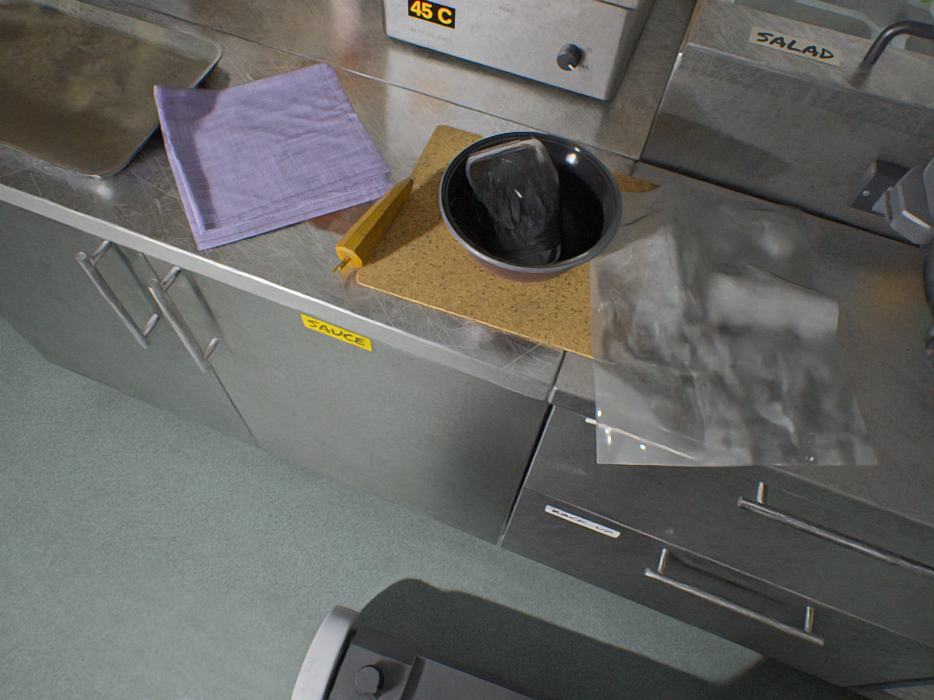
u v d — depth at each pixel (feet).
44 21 2.703
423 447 3.124
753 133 2.228
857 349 2.102
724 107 2.191
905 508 1.849
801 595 2.869
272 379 3.141
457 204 2.093
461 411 2.622
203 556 4.385
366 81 2.619
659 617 4.325
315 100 2.531
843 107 2.018
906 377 2.059
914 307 2.193
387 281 2.137
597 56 2.431
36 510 4.484
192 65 2.612
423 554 4.456
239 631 4.171
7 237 2.930
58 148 2.364
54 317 3.643
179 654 4.092
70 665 4.036
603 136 2.526
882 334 2.134
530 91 2.633
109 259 2.704
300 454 4.043
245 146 2.396
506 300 2.122
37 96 2.488
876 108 1.983
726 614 3.465
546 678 4.118
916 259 2.295
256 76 2.604
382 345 2.408
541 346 2.055
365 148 2.418
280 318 2.548
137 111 2.473
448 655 4.157
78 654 4.067
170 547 4.404
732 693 4.123
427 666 3.551
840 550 2.370
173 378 3.740
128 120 2.448
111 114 2.459
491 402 2.454
